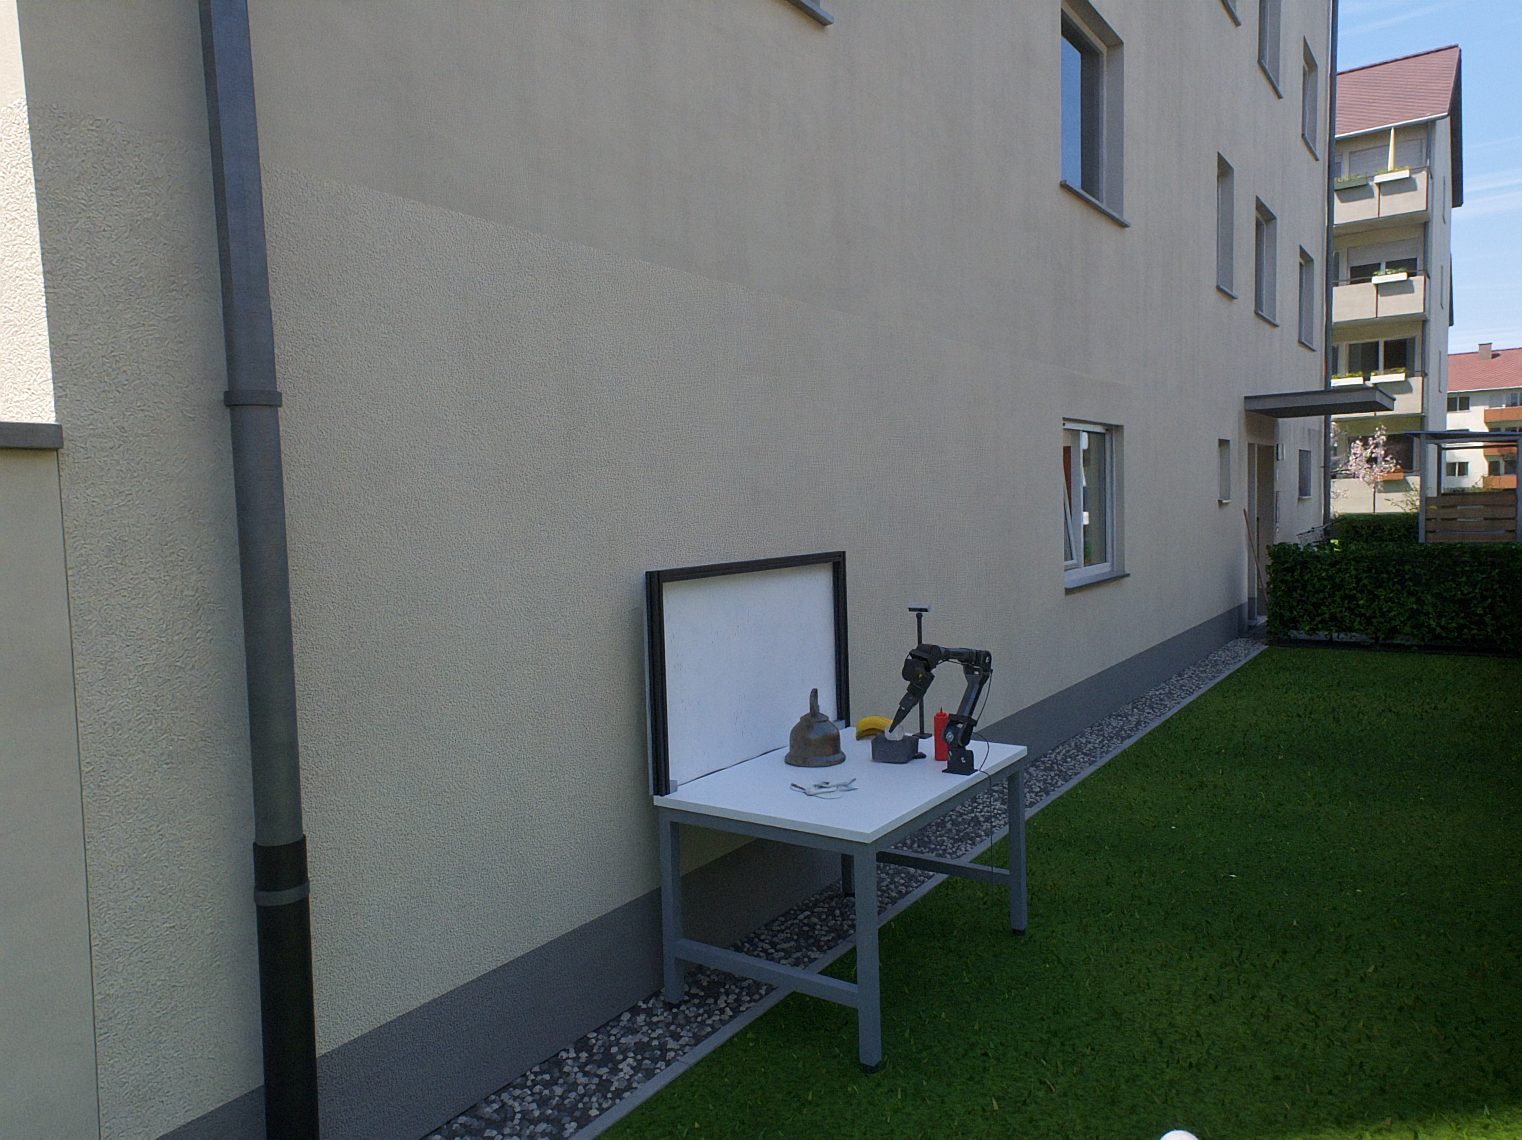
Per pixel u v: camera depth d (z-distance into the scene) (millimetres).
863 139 4838
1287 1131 2833
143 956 2307
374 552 2752
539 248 3214
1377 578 10761
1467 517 11011
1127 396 8327
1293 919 4186
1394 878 4570
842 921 4269
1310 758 6614
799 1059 3235
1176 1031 3349
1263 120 12660
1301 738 7133
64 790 2177
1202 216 10266
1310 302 16249
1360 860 4821
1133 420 8472
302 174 2584
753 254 4135
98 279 2219
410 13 2836
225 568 2436
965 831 5338
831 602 4458
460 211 2971
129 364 2267
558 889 3308
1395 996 3556
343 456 2677
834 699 4480
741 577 3943
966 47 5745
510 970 3152
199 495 2387
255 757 2403
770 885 4280
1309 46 15303
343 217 2674
